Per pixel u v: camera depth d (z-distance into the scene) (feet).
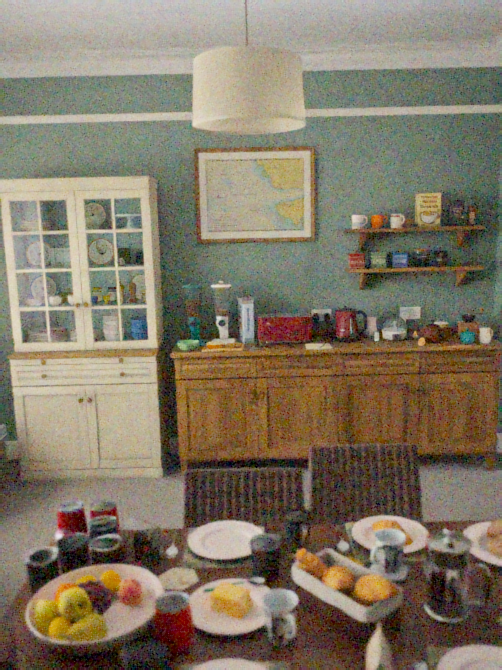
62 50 13.692
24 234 13.659
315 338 14.948
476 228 14.263
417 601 5.285
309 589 5.108
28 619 4.821
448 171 14.674
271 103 7.708
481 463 14.741
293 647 4.749
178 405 13.838
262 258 14.984
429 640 4.790
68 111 14.353
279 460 15.239
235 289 15.108
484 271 15.093
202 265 14.999
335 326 15.291
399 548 5.561
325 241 14.929
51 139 14.457
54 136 14.446
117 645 4.645
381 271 14.412
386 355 13.689
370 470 7.555
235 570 5.828
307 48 13.818
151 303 13.940
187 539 6.396
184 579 5.638
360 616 4.683
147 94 14.306
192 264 14.992
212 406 13.854
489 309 15.256
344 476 7.548
